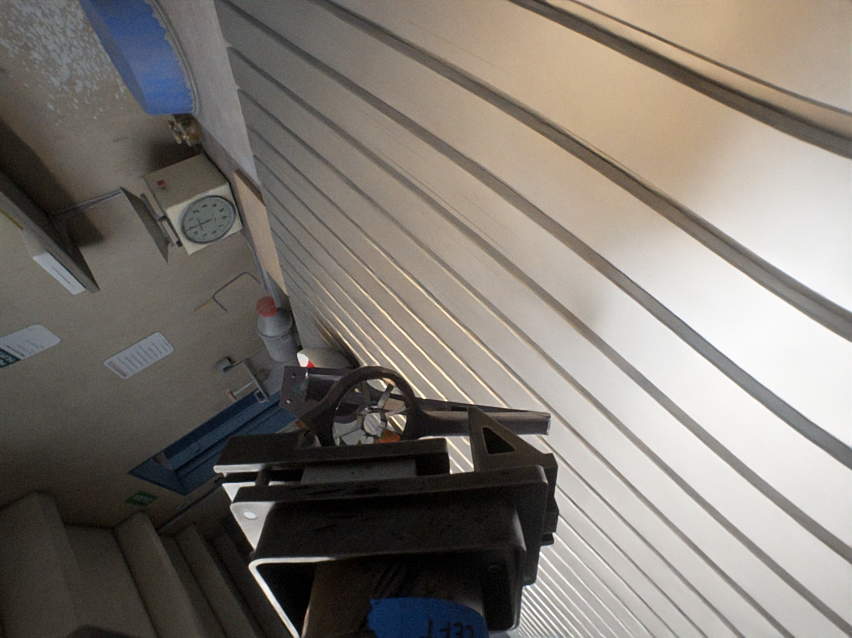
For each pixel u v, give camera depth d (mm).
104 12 821
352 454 140
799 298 164
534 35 185
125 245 1482
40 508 1995
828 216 139
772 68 130
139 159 1305
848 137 134
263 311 1701
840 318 159
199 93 975
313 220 543
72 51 1016
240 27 407
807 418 193
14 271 1272
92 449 2126
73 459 2075
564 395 325
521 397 379
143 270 1616
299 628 136
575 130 197
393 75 275
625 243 211
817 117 136
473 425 183
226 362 2426
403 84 272
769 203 150
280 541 114
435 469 141
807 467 194
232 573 4533
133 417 2192
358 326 638
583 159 204
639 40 163
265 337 1791
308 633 102
